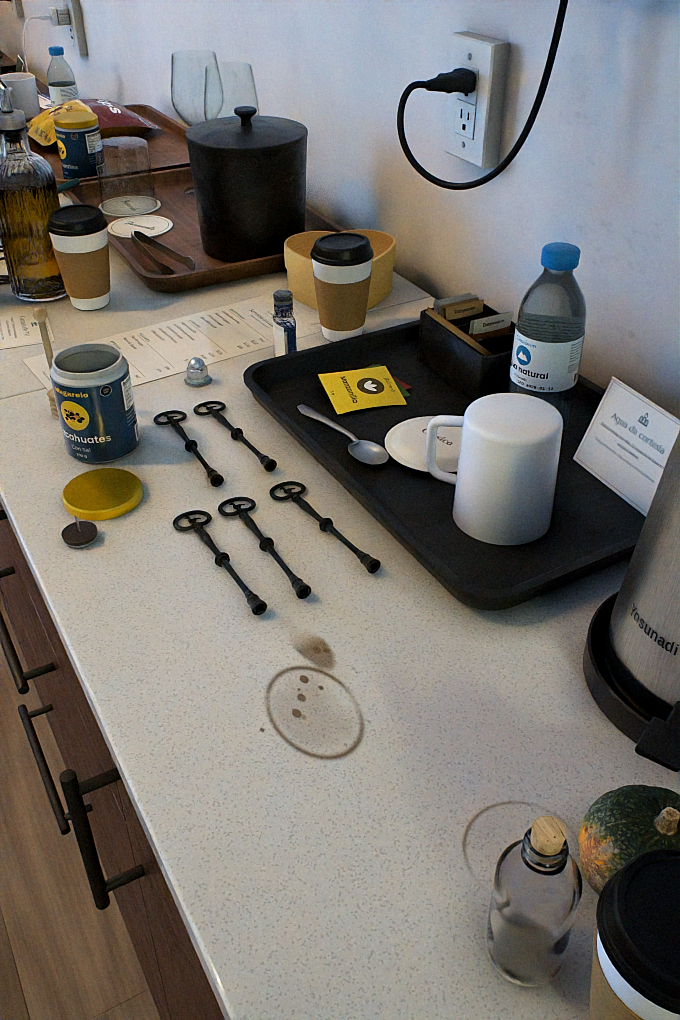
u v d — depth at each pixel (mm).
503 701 602
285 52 1314
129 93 1975
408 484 792
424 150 1085
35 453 844
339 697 606
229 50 1475
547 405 709
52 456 840
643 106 787
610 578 700
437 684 614
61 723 1240
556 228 924
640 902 377
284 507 775
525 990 454
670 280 815
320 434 858
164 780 554
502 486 695
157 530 751
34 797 1559
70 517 765
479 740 577
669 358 842
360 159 1218
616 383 783
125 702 604
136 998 1293
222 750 572
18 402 918
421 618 666
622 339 888
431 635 652
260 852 515
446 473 769
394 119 1121
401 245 1190
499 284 1032
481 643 645
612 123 822
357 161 1226
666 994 355
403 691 610
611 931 373
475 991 454
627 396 773
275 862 510
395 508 764
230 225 1160
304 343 1020
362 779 554
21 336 1035
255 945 473
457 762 563
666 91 762
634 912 374
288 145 1116
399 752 570
